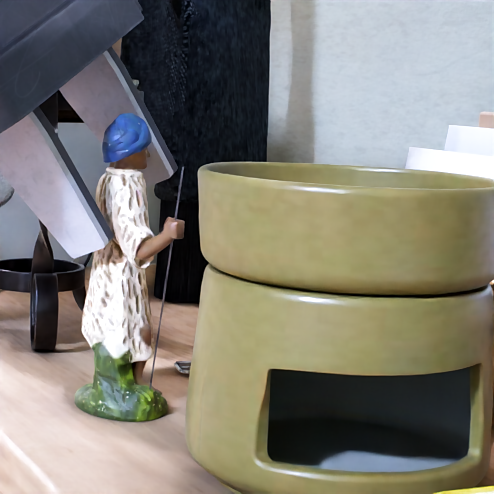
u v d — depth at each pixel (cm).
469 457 37.3
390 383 44.1
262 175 42.8
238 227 35.6
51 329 54.2
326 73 80.4
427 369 35.1
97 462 40.1
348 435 42.4
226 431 36.4
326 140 80.5
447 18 68.5
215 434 36.8
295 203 34.2
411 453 40.7
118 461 40.3
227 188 35.8
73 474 38.8
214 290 37.4
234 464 36.2
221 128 68.7
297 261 34.5
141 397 45.2
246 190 35.1
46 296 54.0
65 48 43.2
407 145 72.2
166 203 69.5
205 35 67.3
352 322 34.5
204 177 37.2
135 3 48.9
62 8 43.7
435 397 42.7
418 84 71.1
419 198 33.9
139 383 46.4
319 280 34.5
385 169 43.5
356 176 43.7
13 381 50.1
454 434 41.8
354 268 34.1
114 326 45.9
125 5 46.4
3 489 41.8
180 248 69.2
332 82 79.7
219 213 36.4
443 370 35.4
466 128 57.7
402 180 43.2
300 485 35.1
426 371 35.1
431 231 34.3
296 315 34.9
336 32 79.1
